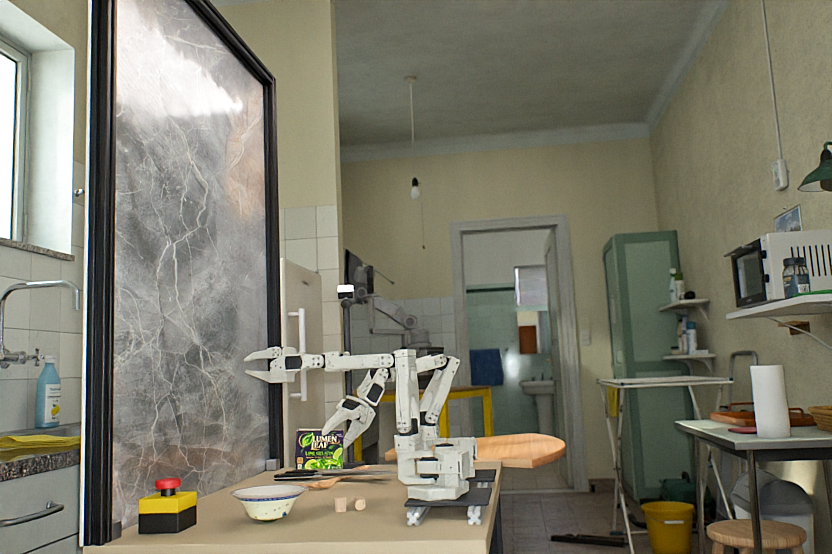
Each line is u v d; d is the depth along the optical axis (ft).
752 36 11.342
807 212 9.713
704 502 14.552
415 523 3.661
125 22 4.286
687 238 16.157
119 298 4.027
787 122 10.190
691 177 15.492
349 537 3.476
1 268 6.905
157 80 4.637
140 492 4.114
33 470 4.171
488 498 3.856
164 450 4.417
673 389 16.657
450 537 3.378
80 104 8.391
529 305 28.508
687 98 15.409
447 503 3.797
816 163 9.342
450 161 20.123
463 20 13.385
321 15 11.387
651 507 12.760
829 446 6.869
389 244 20.041
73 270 8.051
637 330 16.928
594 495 17.973
